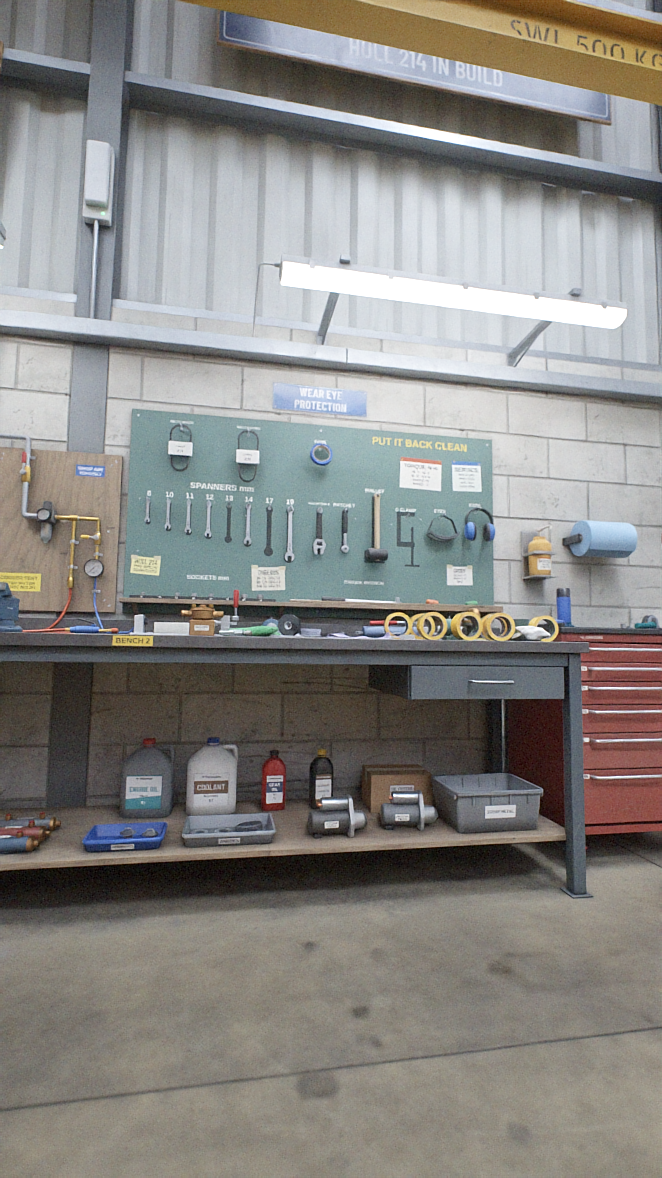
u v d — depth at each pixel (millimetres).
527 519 2849
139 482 2486
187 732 2455
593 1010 1361
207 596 2499
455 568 2727
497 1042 1245
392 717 2630
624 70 1572
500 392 2881
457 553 2737
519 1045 1242
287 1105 1067
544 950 1626
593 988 1448
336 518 2639
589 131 3371
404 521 2700
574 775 2019
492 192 3179
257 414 2632
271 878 2094
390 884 2058
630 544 2719
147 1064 1165
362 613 2623
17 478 2394
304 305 2936
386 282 2211
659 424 3043
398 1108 1064
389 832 2030
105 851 1803
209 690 2486
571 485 2908
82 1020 1296
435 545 2719
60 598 2385
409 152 3097
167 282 2791
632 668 2284
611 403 2997
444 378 2798
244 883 2047
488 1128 1023
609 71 1576
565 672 2073
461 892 2000
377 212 3058
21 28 2763
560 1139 1002
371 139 3041
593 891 2025
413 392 2788
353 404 2720
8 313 2390
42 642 1711
